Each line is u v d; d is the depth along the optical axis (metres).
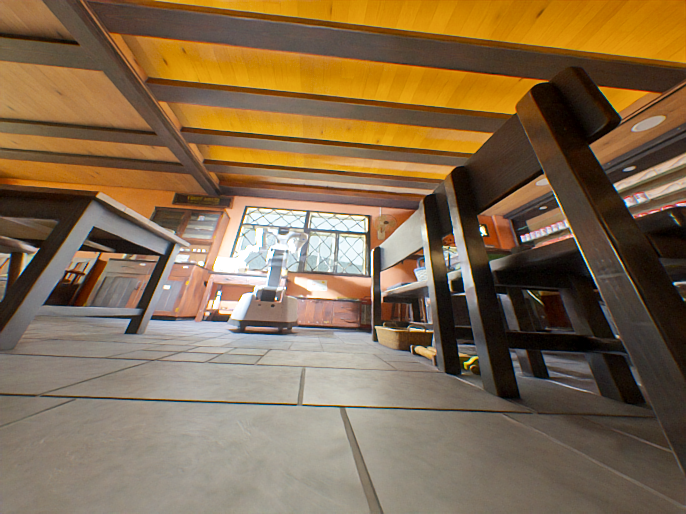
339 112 2.057
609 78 1.659
